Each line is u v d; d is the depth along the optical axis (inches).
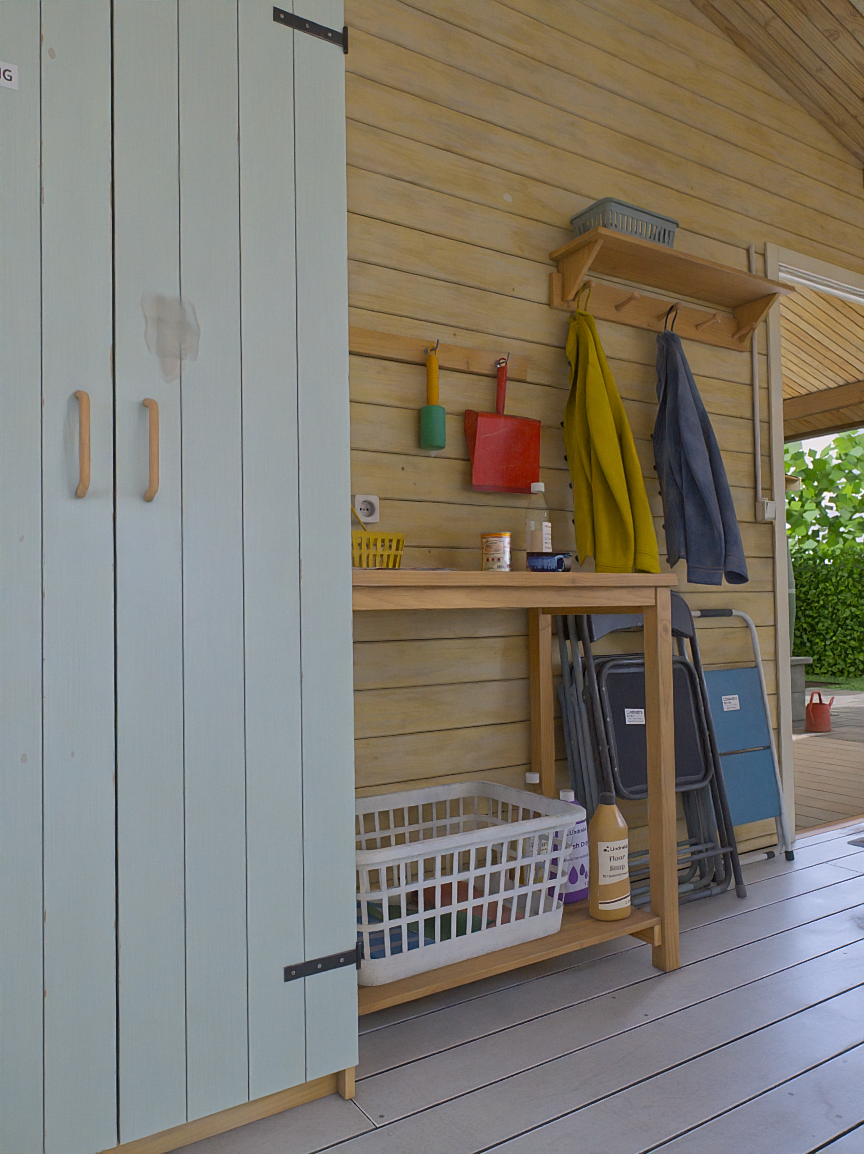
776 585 112.08
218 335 51.01
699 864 94.91
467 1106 53.73
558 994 69.10
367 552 71.49
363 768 78.88
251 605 51.54
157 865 48.03
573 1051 60.27
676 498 95.09
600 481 86.54
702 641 104.56
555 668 91.76
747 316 107.86
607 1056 59.42
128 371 48.11
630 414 99.21
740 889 90.68
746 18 108.01
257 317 52.38
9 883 44.00
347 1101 54.49
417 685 82.47
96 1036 46.00
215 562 50.43
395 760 80.73
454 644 84.82
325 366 54.76
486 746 86.49
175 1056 48.21
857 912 86.26
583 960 75.66
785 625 112.65
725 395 108.51
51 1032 44.82
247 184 52.33
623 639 97.36
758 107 114.18
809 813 127.21
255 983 50.87
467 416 85.63
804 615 378.14
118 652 47.30
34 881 44.63
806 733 205.24
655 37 103.80
